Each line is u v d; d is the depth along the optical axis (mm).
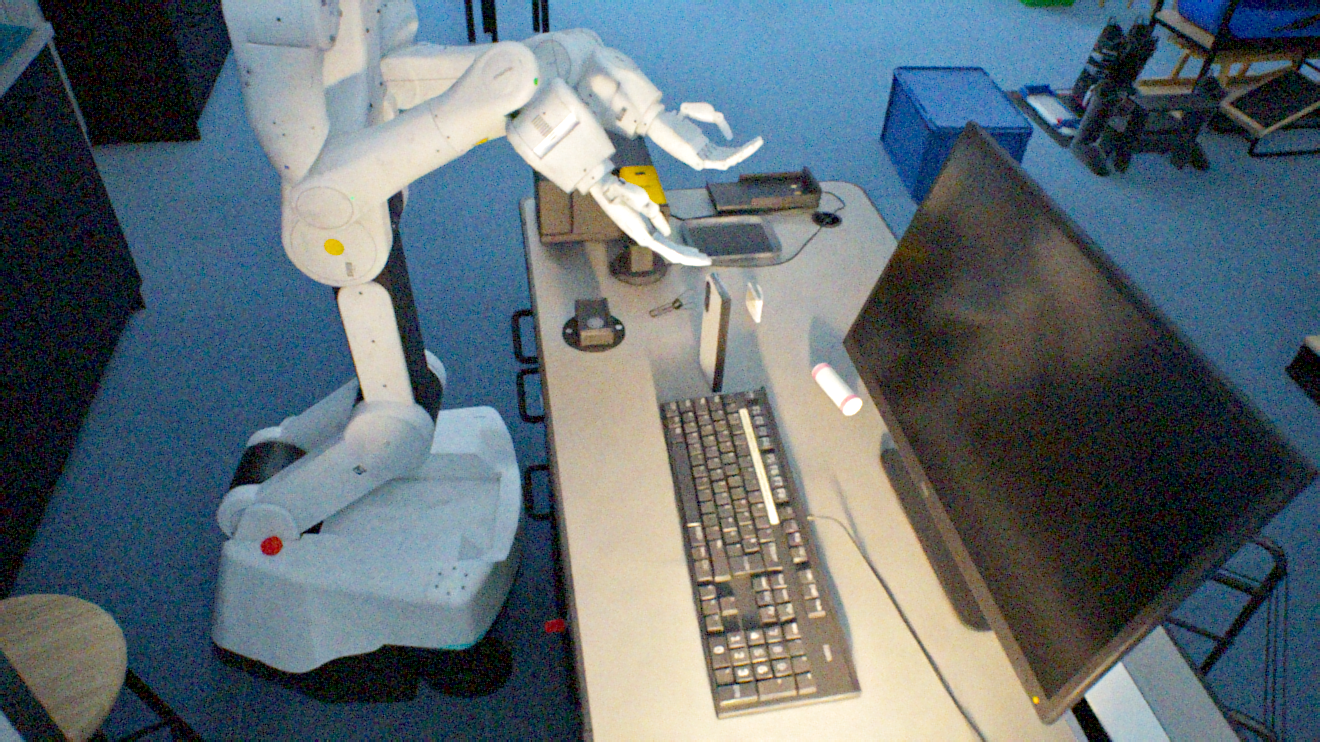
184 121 3763
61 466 2286
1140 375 767
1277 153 4068
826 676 896
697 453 1126
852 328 1198
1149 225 3584
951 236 1031
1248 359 2960
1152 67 4828
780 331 1352
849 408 1209
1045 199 903
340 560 1760
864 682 919
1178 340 738
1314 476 631
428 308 3005
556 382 1247
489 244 3309
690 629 958
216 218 3373
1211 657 1663
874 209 1634
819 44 4906
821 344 1332
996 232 961
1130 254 3417
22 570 2170
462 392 2700
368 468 1710
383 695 1872
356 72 1274
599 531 1053
